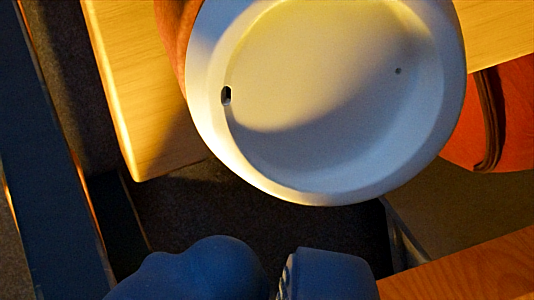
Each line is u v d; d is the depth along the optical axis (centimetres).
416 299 111.3
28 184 64.2
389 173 37.7
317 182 38.2
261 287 25.5
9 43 78.8
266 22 35.3
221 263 25.1
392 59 37.3
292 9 35.4
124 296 24.6
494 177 139.7
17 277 137.7
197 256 25.3
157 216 139.7
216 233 143.4
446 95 36.5
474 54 52.2
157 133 49.1
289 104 36.9
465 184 139.5
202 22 35.8
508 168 101.5
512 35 52.3
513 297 109.2
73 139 131.7
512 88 95.0
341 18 36.0
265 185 37.5
